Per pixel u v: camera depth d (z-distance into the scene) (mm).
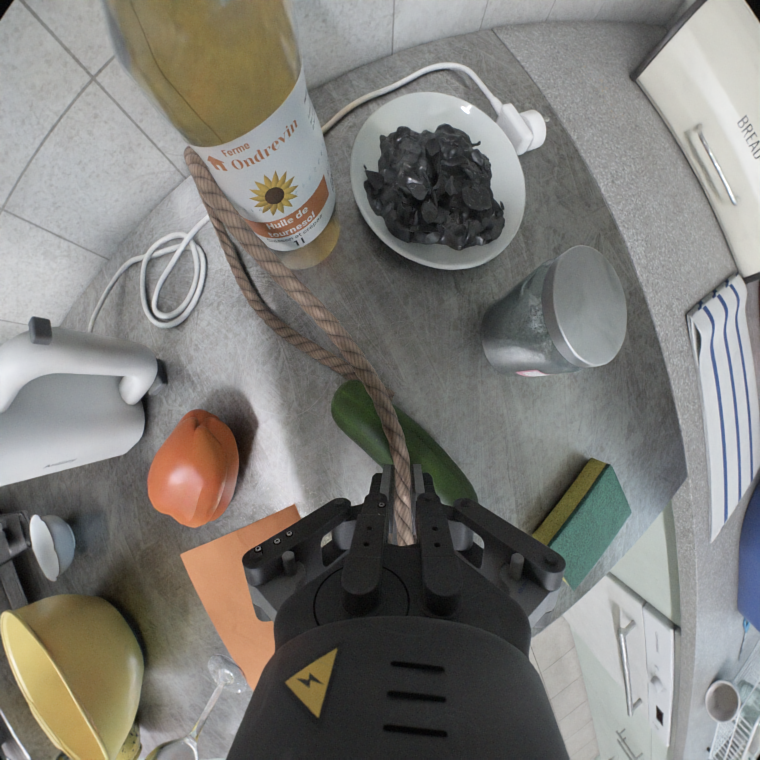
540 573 79
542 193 244
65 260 199
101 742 117
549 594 76
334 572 88
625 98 243
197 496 178
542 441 244
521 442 244
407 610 72
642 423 244
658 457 244
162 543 244
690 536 253
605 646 658
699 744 244
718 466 238
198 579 243
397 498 167
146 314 238
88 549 244
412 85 243
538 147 243
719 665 244
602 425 244
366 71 243
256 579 86
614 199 243
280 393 244
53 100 90
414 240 231
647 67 210
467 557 116
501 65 243
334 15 181
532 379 244
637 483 244
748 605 212
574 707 1155
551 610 78
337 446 244
